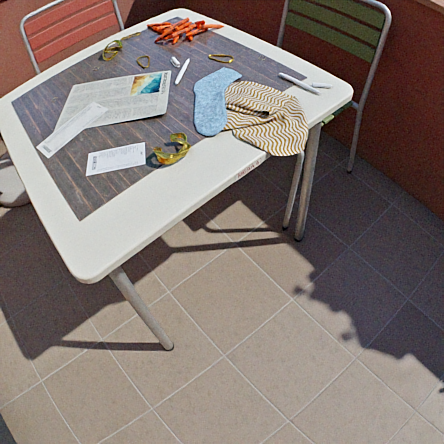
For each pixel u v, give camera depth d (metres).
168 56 0.999
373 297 1.317
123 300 1.323
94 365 1.154
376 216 1.548
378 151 1.643
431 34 1.072
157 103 0.857
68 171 0.728
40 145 0.784
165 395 1.101
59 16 1.260
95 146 0.772
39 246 1.463
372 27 1.263
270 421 1.045
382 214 1.554
